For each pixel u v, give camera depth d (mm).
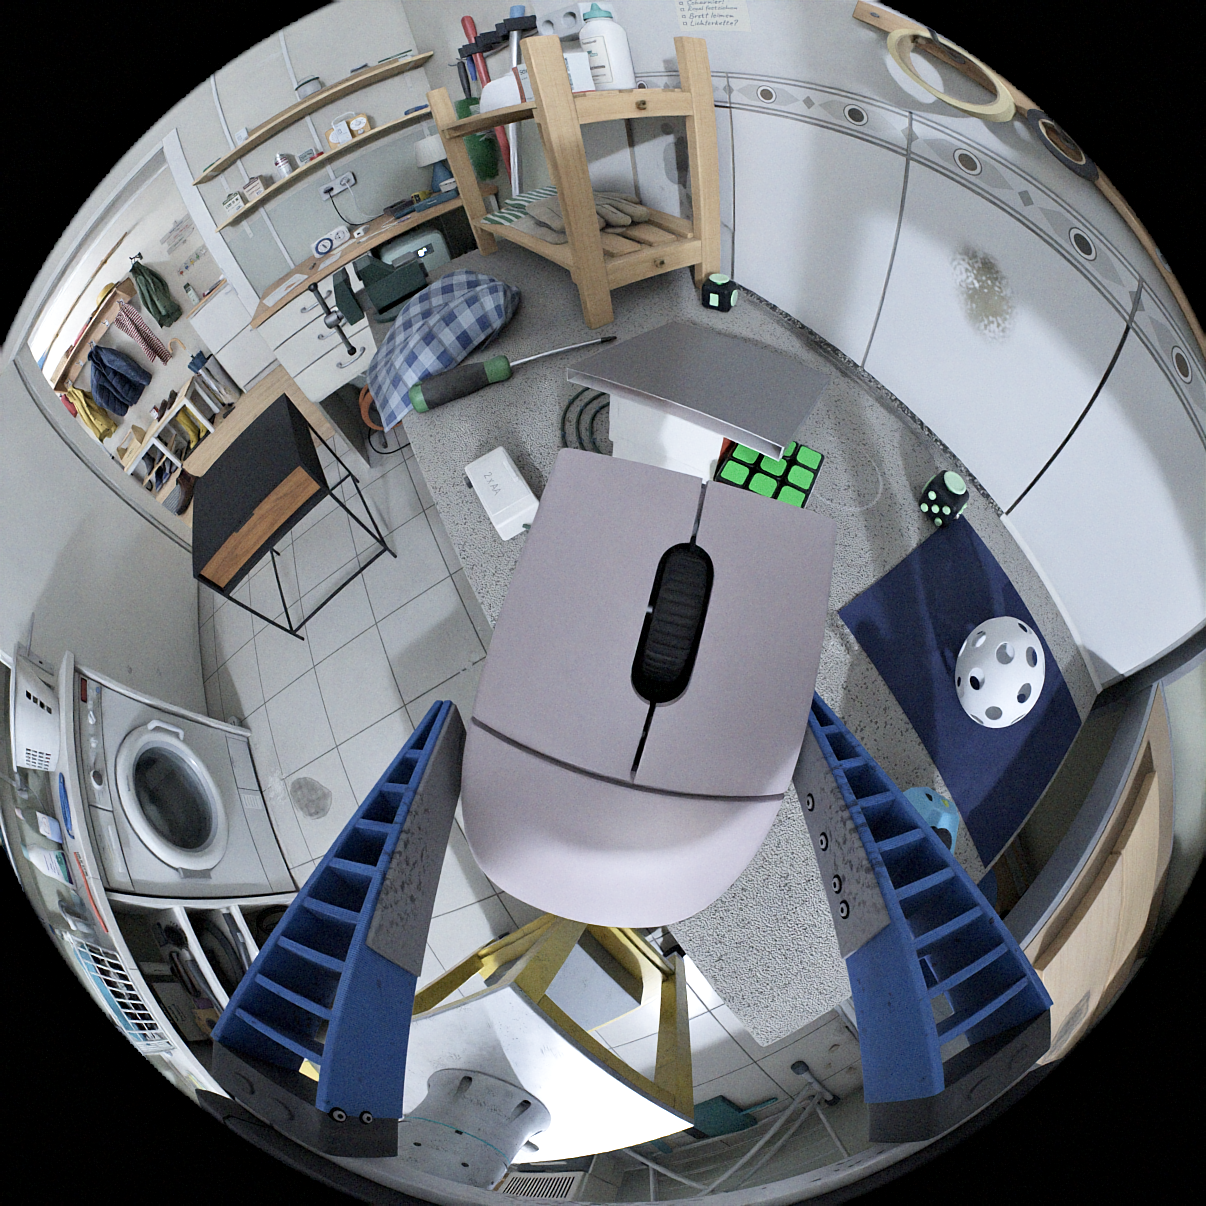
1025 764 203
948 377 265
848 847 55
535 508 316
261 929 905
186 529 1591
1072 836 136
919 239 192
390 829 61
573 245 326
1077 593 215
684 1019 494
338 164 736
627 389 293
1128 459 113
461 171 404
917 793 180
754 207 317
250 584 1500
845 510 305
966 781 213
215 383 2005
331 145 597
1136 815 83
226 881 708
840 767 66
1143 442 90
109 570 894
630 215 381
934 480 270
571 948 488
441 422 395
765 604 72
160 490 2126
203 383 1940
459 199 887
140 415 1722
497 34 219
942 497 265
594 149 418
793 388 298
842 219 244
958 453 302
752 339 392
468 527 340
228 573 962
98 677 554
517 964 401
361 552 1453
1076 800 278
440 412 402
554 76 148
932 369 277
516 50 252
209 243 632
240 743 1158
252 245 799
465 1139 121
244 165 445
